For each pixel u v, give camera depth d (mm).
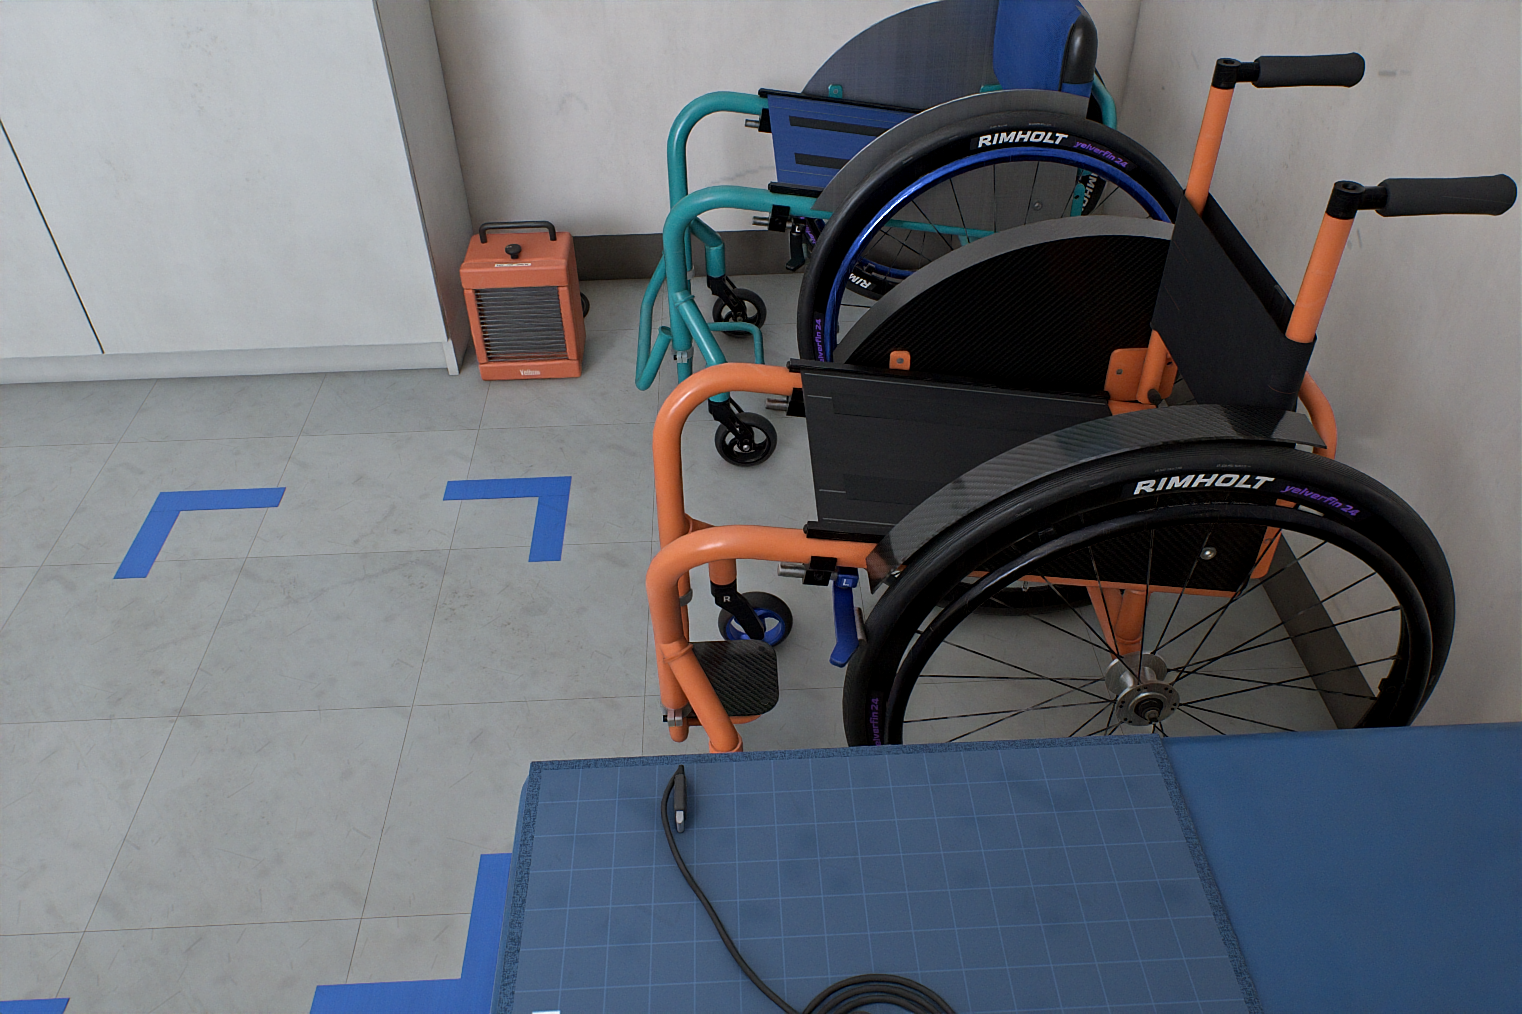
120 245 1924
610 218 2310
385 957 1274
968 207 1650
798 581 1712
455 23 2060
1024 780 830
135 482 1912
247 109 1790
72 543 1799
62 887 1345
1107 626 1220
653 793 826
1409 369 1306
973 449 1220
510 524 1818
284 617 1671
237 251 1940
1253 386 1034
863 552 1089
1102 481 984
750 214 2318
